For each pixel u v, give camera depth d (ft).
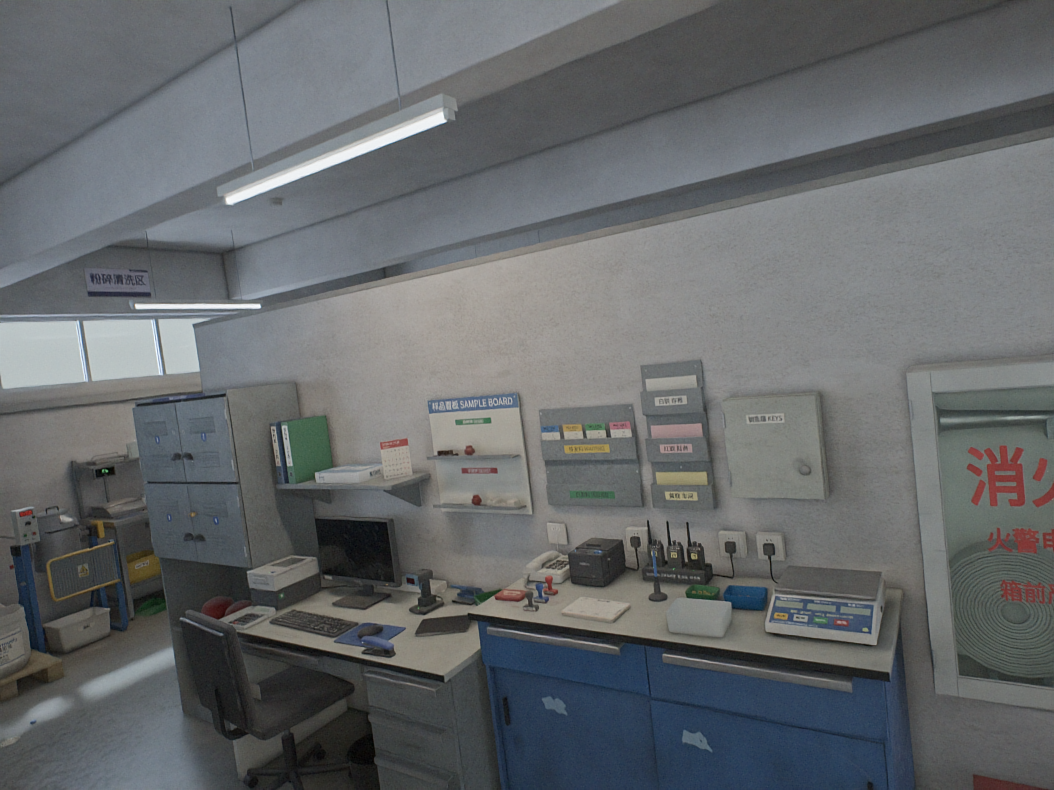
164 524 11.866
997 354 6.175
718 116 13.611
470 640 8.158
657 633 6.456
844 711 5.570
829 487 7.096
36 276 18.356
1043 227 5.893
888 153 18.795
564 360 8.681
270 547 10.964
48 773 10.850
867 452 6.860
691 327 7.717
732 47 11.408
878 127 12.110
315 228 20.442
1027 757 6.397
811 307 6.996
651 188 14.543
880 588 6.270
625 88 12.661
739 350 7.449
